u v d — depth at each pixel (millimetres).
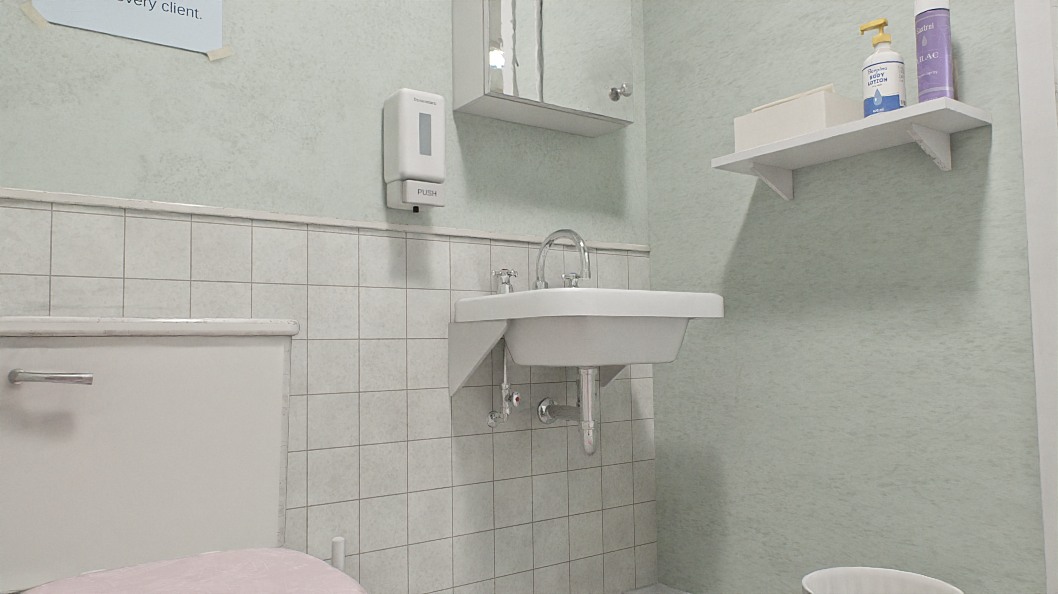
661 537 2000
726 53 1860
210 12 1425
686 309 1522
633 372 2000
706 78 1910
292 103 1510
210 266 1400
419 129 1563
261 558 1034
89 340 1102
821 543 1621
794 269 1691
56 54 1278
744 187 1807
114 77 1327
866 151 1545
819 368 1635
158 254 1350
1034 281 1289
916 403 1464
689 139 1952
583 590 1861
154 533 1142
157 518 1145
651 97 2067
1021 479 1314
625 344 1493
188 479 1172
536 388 1814
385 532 1569
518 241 1811
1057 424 1257
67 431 1082
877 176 1538
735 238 1825
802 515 1660
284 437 1265
